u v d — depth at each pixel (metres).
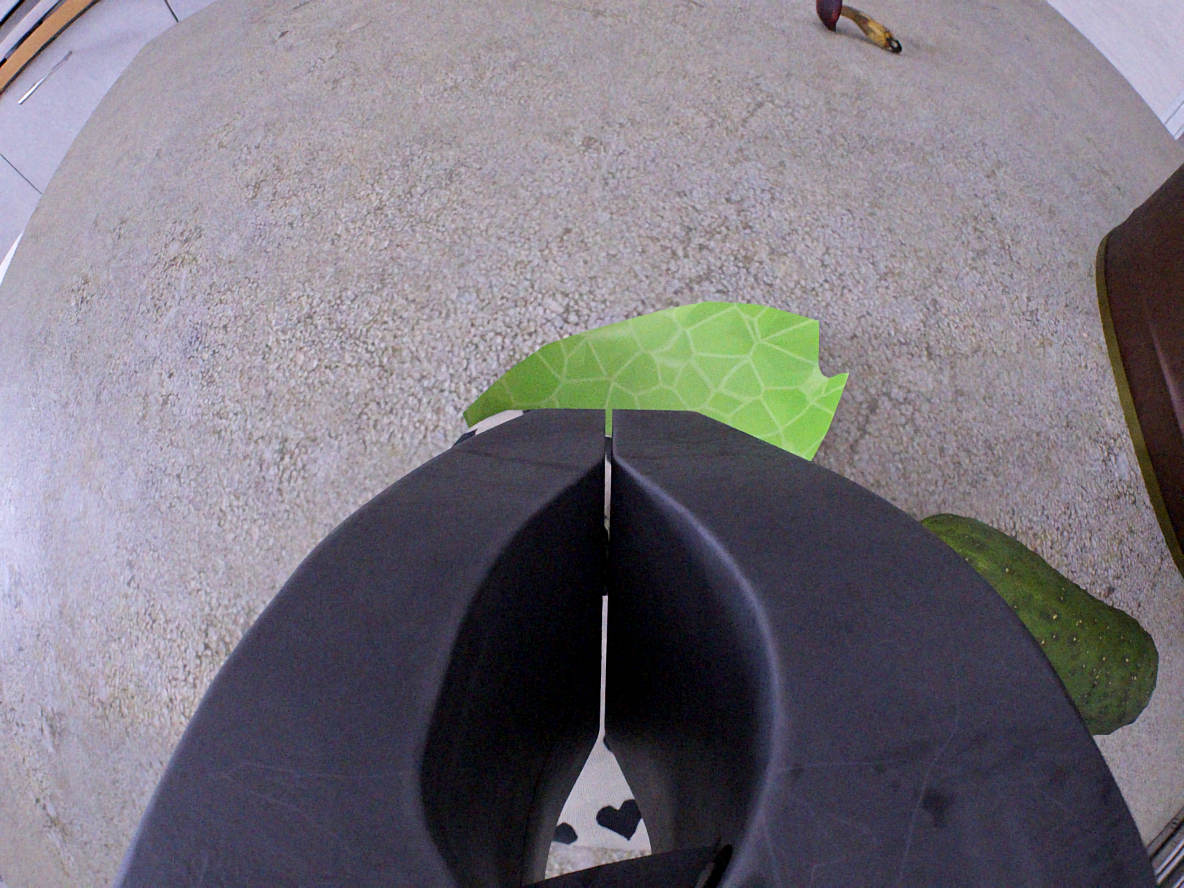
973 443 0.152
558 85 0.210
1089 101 0.247
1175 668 0.112
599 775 0.120
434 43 0.231
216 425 0.161
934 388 0.158
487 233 0.181
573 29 0.229
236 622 0.139
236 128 0.222
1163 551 0.131
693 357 0.161
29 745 0.111
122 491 0.154
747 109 0.203
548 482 0.052
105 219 0.212
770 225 0.180
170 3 0.372
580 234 0.179
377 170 0.196
